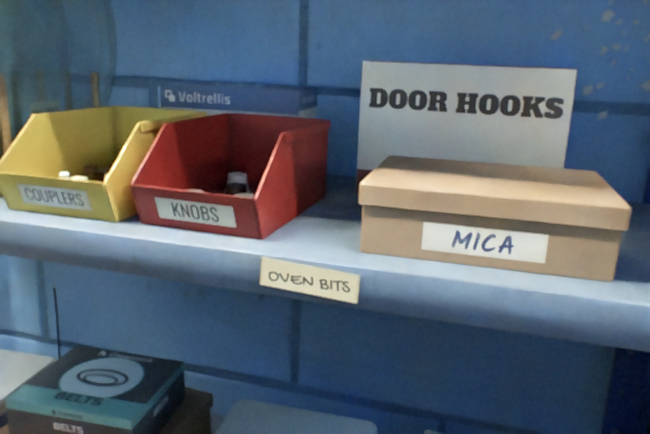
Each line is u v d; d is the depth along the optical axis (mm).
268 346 802
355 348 764
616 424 671
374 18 660
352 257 410
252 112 594
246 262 416
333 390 788
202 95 602
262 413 681
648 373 639
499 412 731
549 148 530
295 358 795
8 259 891
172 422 658
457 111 548
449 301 381
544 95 521
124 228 456
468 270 393
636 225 520
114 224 465
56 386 628
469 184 415
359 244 438
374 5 657
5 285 905
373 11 659
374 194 405
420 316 389
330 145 709
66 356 689
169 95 611
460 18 636
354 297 398
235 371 826
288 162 472
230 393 837
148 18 735
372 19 661
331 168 715
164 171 490
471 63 644
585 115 625
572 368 693
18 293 902
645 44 595
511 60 632
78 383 635
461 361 729
